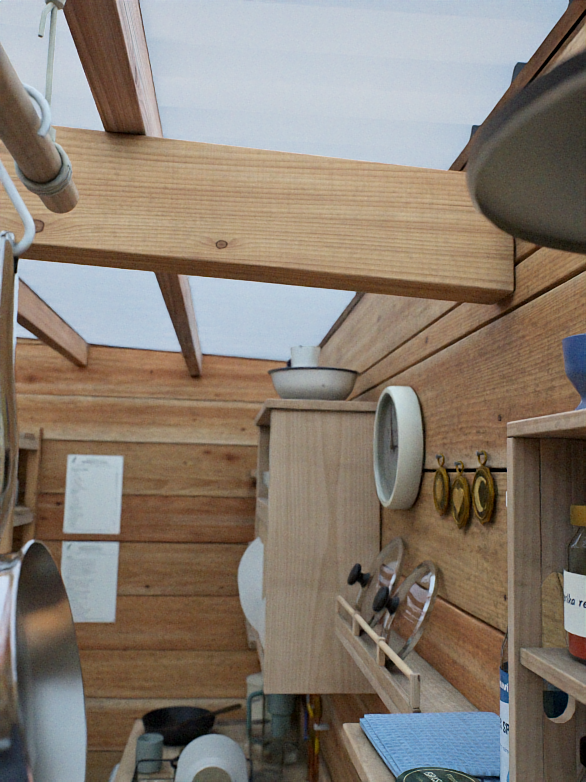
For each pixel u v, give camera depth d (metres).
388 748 0.689
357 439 1.515
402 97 0.920
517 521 0.539
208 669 2.766
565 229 0.327
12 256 0.373
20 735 0.291
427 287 0.851
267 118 1.027
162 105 0.948
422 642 1.178
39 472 2.772
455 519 1.007
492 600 0.884
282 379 1.649
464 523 0.970
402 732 0.731
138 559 2.785
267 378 2.911
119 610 2.758
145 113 0.811
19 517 2.535
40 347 2.838
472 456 0.973
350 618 1.474
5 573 0.334
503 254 0.847
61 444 2.806
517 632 0.530
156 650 2.757
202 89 0.907
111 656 2.737
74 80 0.898
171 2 0.739
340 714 1.923
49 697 0.415
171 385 2.871
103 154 0.814
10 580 0.326
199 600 2.790
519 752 0.521
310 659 1.457
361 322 1.828
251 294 1.951
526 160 0.277
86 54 0.667
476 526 0.949
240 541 2.831
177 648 2.763
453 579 1.034
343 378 1.639
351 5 0.744
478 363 0.963
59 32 0.849
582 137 0.276
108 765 2.694
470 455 0.981
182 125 1.024
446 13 0.754
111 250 0.804
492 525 0.893
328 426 1.512
